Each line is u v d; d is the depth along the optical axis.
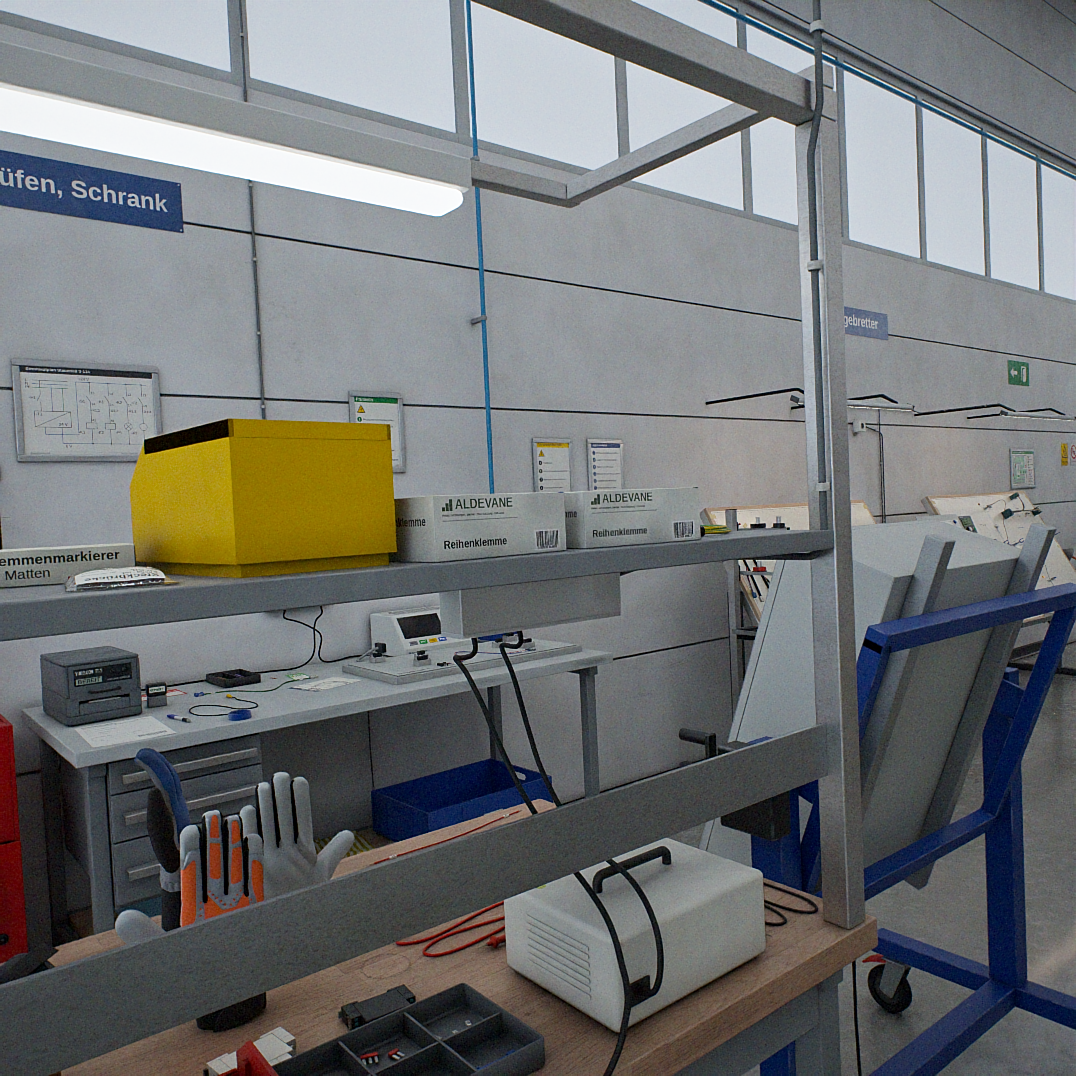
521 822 0.861
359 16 3.755
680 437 4.912
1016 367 7.494
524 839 0.863
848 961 1.159
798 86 1.104
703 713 5.024
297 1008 1.045
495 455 4.128
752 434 5.304
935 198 6.762
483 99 4.152
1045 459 7.852
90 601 0.603
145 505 0.839
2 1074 0.590
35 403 2.950
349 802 3.662
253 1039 0.986
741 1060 1.086
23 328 2.935
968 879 3.327
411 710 3.846
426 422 3.896
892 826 2.016
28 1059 0.600
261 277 3.437
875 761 1.739
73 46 3.030
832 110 1.150
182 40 3.303
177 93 1.053
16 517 2.921
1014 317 7.479
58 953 1.209
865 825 1.920
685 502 1.002
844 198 5.966
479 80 4.138
